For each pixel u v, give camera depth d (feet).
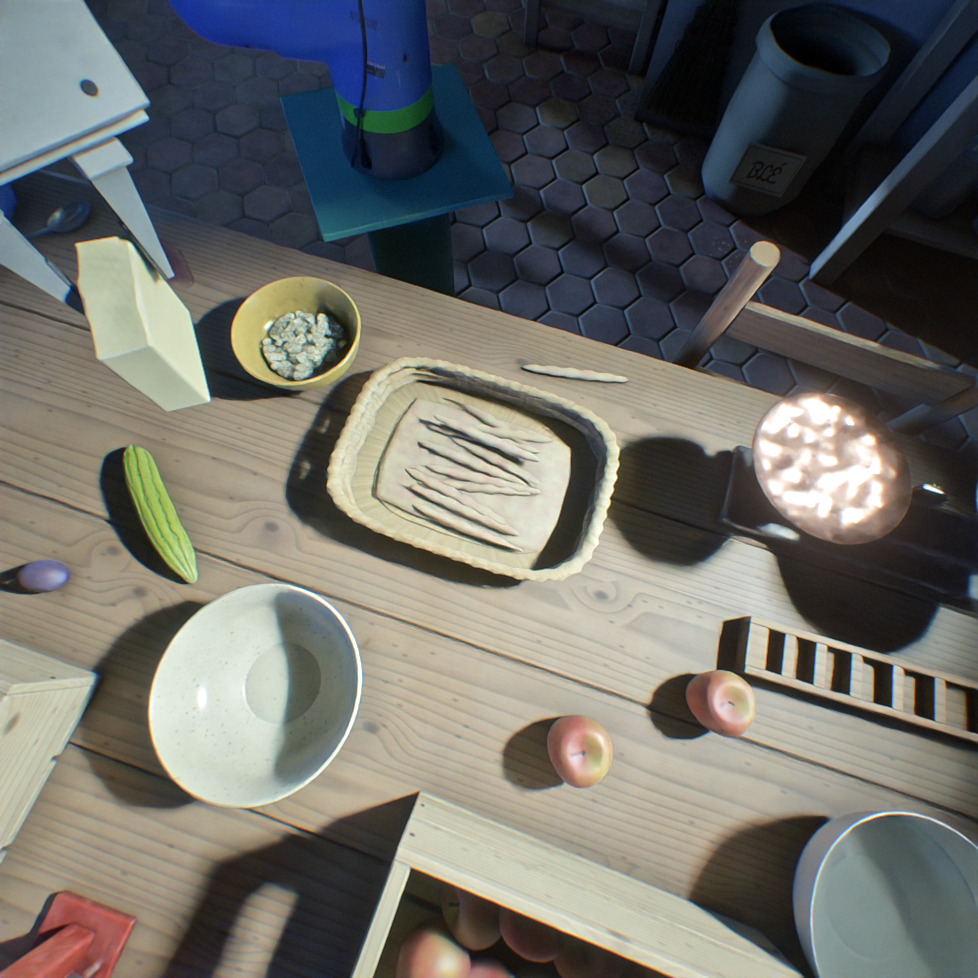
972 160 4.554
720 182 5.607
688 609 1.939
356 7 1.801
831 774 1.781
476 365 2.238
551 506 2.000
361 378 2.191
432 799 1.661
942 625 1.964
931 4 4.571
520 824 1.689
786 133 4.858
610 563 1.982
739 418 2.215
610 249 5.621
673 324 5.338
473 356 2.252
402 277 3.081
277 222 5.526
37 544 1.905
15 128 0.721
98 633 1.816
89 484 1.986
